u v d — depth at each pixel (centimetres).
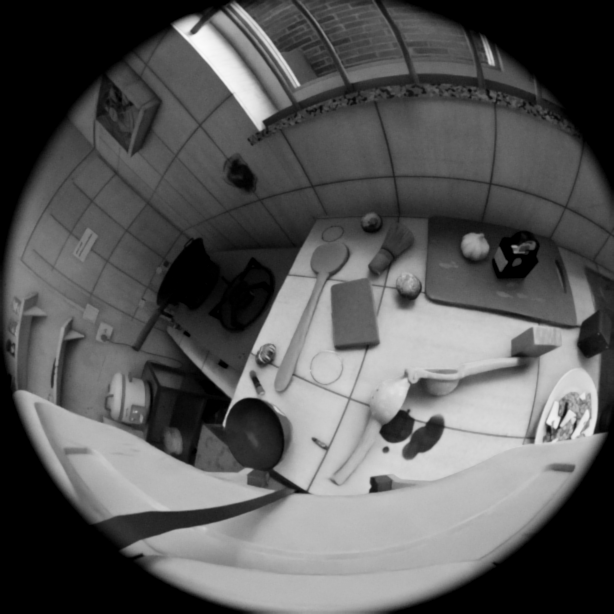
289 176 38.5
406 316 27.3
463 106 10.4
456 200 27.0
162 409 87.8
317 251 40.1
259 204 51.8
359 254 36.8
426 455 16.8
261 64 15.3
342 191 38.2
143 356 78.4
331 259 37.5
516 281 19.3
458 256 26.2
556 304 13.5
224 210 59.8
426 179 26.6
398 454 18.5
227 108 21.5
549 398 9.3
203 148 33.0
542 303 15.4
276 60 14.9
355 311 28.9
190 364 109.0
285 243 69.0
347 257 36.5
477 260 23.3
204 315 58.8
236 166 38.4
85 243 39.0
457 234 27.9
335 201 41.9
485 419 15.2
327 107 19.1
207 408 114.3
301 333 32.2
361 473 18.9
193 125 25.3
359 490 17.5
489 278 22.1
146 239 71.3
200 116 22.9
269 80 19.9
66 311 33.5
